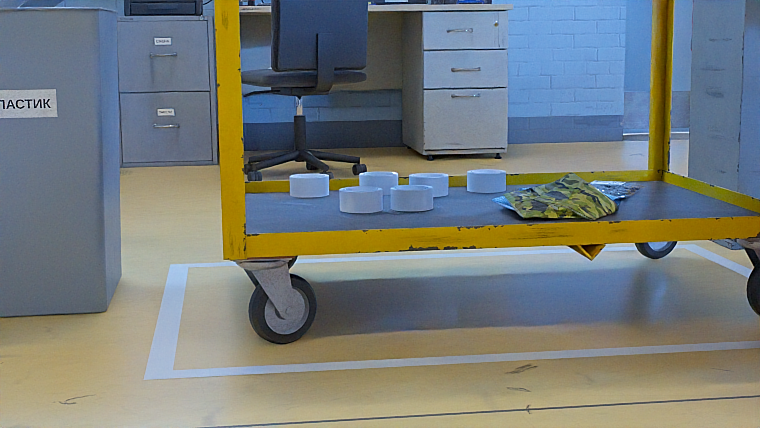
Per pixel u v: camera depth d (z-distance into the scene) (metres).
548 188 2.585
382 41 5.974
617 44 6.245
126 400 1.926
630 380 2.002
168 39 5.277
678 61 6.635
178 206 4.112
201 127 5.365
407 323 2.414
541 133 6.267
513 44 6.166
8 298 2.498
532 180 3.029
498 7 5.385
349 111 6.101
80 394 1.961
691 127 3.447
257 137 6.056
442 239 2.206
